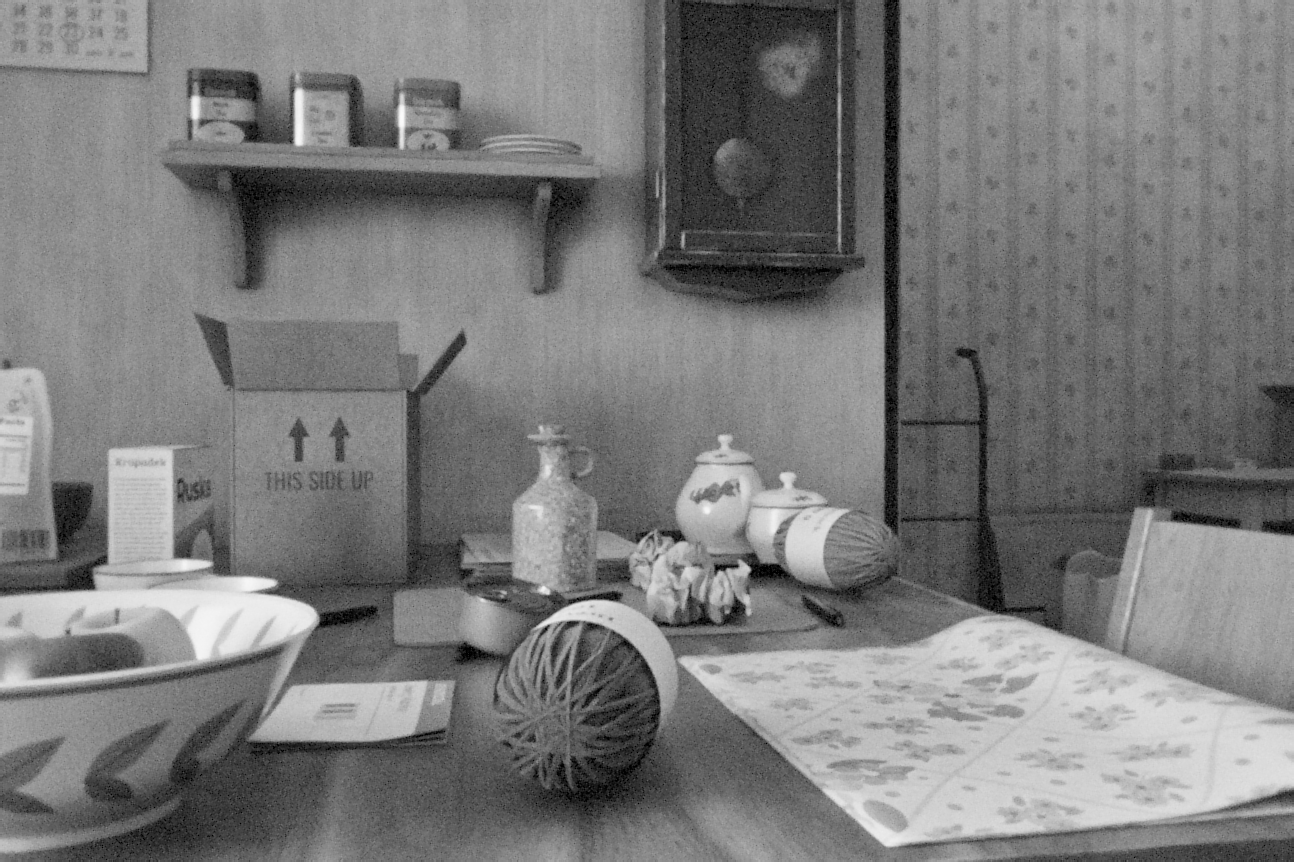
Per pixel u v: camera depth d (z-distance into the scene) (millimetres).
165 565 963
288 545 1228
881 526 1150
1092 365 3706
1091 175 3699
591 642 550
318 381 1222
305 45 1612
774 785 572
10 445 1177
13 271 1549
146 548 1009
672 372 1707
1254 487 3264
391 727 668
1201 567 973
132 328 1576
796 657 852
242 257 1573
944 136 3611
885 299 1762
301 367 1210
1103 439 3716
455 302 1651
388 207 1634
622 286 1693
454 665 842
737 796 556
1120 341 3723
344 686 771
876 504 1764
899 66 1763
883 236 1762
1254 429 3809
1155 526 1025
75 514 1347
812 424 1745
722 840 499
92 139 1565
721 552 1464
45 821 477
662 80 1562
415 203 1640
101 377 1570
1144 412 3740
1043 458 3680
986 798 542
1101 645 3151
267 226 1606
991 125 3638
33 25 1546
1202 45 3763
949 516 3434
